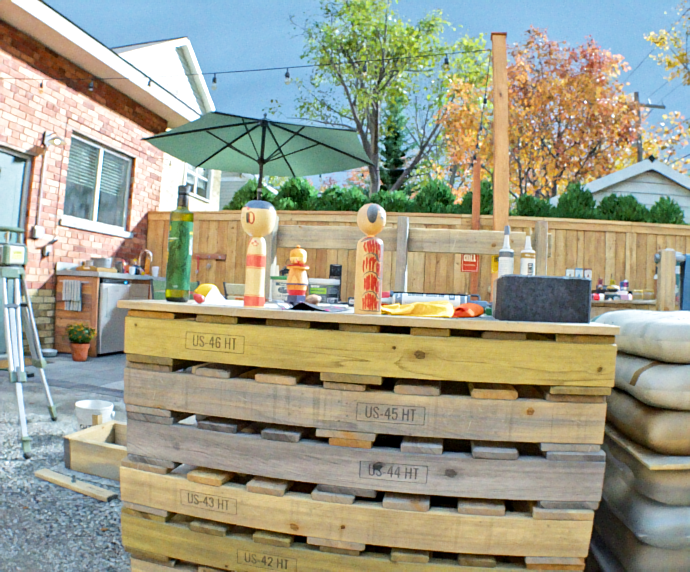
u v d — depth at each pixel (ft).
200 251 23.388
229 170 18.695
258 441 3.730
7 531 4.495
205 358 3.805
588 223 20.245
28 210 16.242
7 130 14.810
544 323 3.347
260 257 3.875
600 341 3.304
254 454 3.732
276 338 3.708
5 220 15.424
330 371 3.627
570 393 3.315
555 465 3.325
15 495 5.451
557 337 3.362
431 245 6.564
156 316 3.916
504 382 3.404
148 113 23.273
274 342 3.709
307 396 3.689
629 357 4.282
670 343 3.474
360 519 3.527
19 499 5.361
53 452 7.162
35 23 14.270
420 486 3.496
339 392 3.649
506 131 10.409
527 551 3.290
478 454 3.424
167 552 3.806
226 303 4.623
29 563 4.012
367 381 3.574
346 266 22.116
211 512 3.747
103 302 17.632
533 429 3.399
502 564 3.397
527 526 3.299
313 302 4.495
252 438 3.739
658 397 3.500
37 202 16.584
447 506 4.622
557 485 3.315
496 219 10.398
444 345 3.489
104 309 17.702
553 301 3.554
